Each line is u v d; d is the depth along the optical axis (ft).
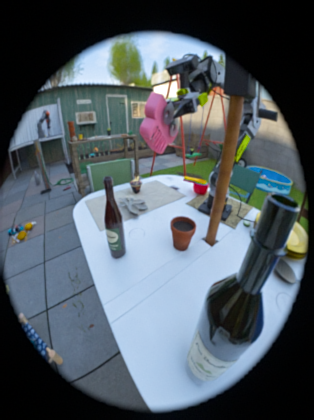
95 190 3.415
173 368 0.804
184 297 1.185
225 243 1.700
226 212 2.158
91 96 17.519
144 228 1.943
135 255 1.560
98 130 19.847
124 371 2.476
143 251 1.606
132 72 47.079
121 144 22.773
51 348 2.635
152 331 0.983
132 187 2.752
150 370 0.798
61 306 3.437
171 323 1.025
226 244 1.686
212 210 1.547
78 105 17.044
